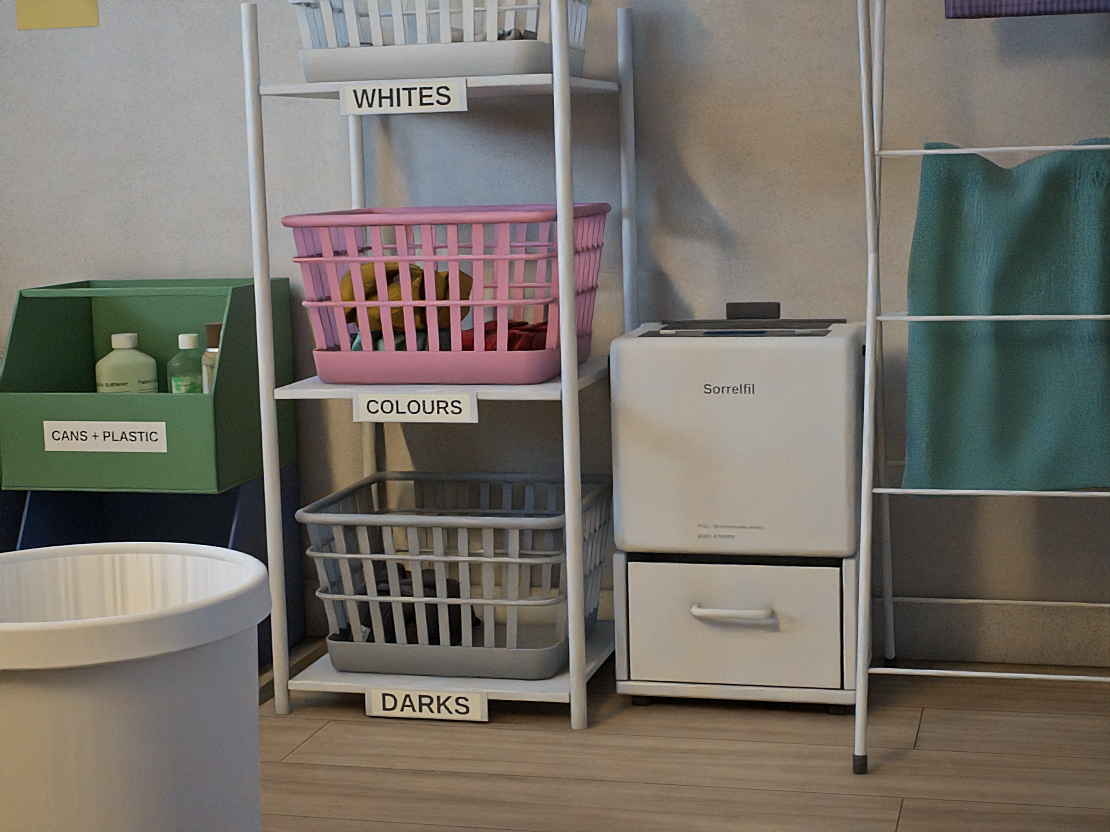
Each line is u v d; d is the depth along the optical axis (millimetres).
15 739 1529
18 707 1524
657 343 2609
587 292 2806
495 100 2961
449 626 2813
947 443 2568
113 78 3117
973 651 2878
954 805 2262
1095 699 2675
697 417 2607
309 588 3138
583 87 2665
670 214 2917
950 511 2872
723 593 2630
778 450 2585
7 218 3200
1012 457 2551
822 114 2839
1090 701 2666
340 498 2849
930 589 2895
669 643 2660
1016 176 2535
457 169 2992
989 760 2424
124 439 2828
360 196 2997
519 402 3018
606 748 2517
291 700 2784
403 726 2640
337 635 2790
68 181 3162
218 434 2800
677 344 2602
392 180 3021
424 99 2536
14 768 1533
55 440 2857
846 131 2834
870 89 2424
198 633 1560
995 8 2648
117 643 1518
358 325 2691
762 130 2864
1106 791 2296
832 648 2602
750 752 2483
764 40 2846
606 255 2951
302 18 2663
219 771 1611
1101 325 2489
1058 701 2670
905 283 2842
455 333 2616
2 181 3193
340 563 2691
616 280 2952
